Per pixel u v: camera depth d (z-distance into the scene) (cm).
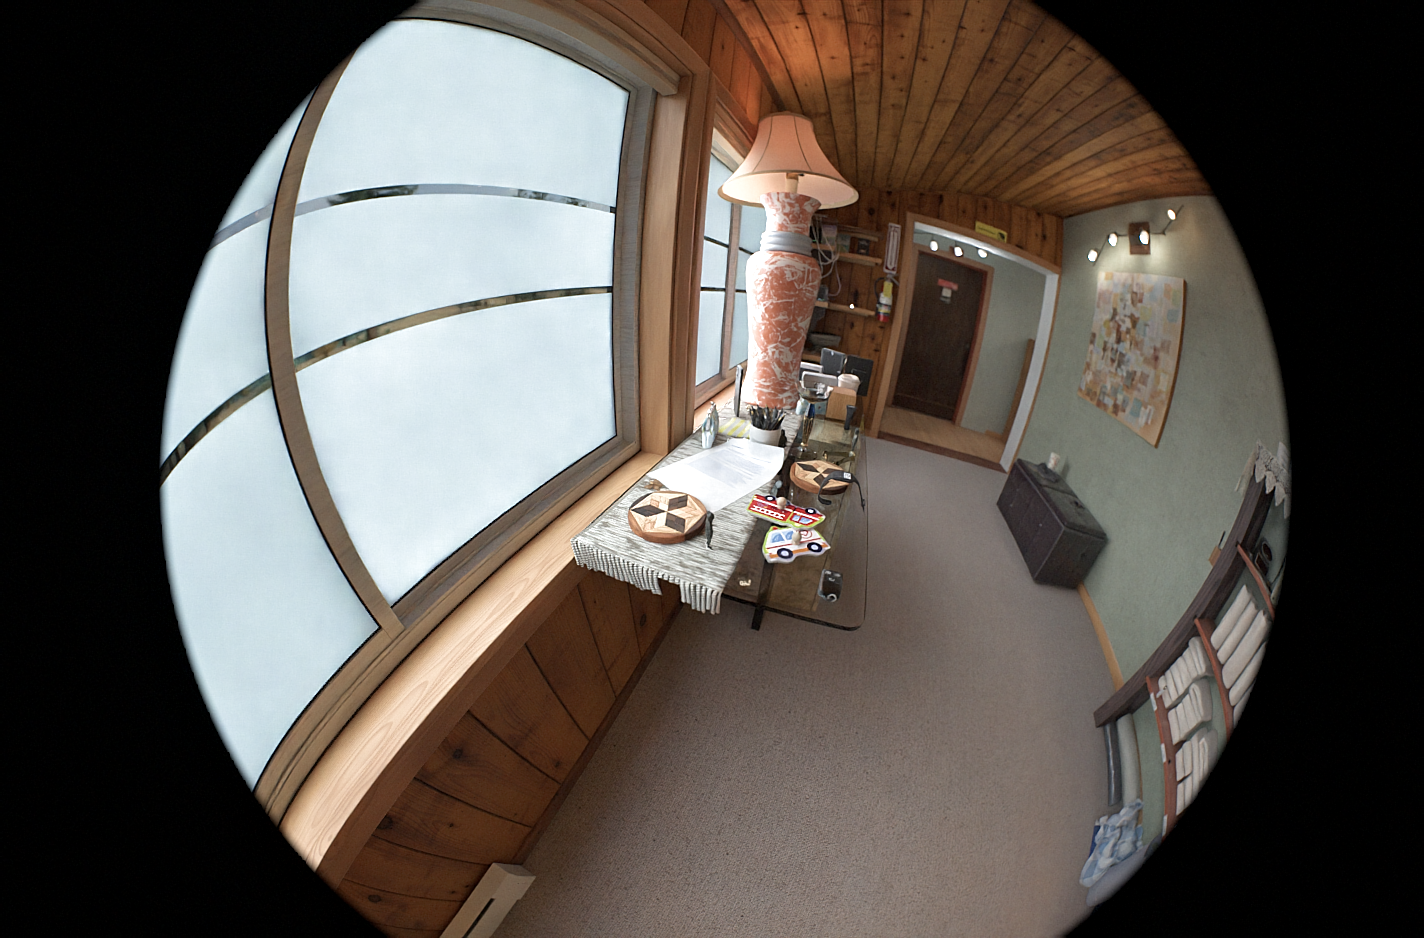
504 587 53.2
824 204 110.7
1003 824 49.9
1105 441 139.4
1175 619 51.3
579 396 77.4
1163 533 75.6
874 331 278.5
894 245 235.5
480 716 42.4
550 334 62.8
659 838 62.4
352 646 26.5
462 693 37.8
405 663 34.7
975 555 177.7
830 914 38.9
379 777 17.5
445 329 39.8
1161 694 36.6
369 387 29.8
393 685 30.6
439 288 35.9
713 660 120.6
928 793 70.5
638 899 43.4
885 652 124.2
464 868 25.8
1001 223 184.9
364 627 29.3
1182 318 48.1
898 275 247.4
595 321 74.9
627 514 67.7
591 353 77.2
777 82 81.1
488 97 22.6
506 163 35.1
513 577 55.6
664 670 114.9
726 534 65.0
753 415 85.6
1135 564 94.9
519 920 24.9
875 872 49.6
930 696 104.2
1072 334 176.4
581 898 39.6
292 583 17.6
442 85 13.6
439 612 43.5
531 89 28.1
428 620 41.1
